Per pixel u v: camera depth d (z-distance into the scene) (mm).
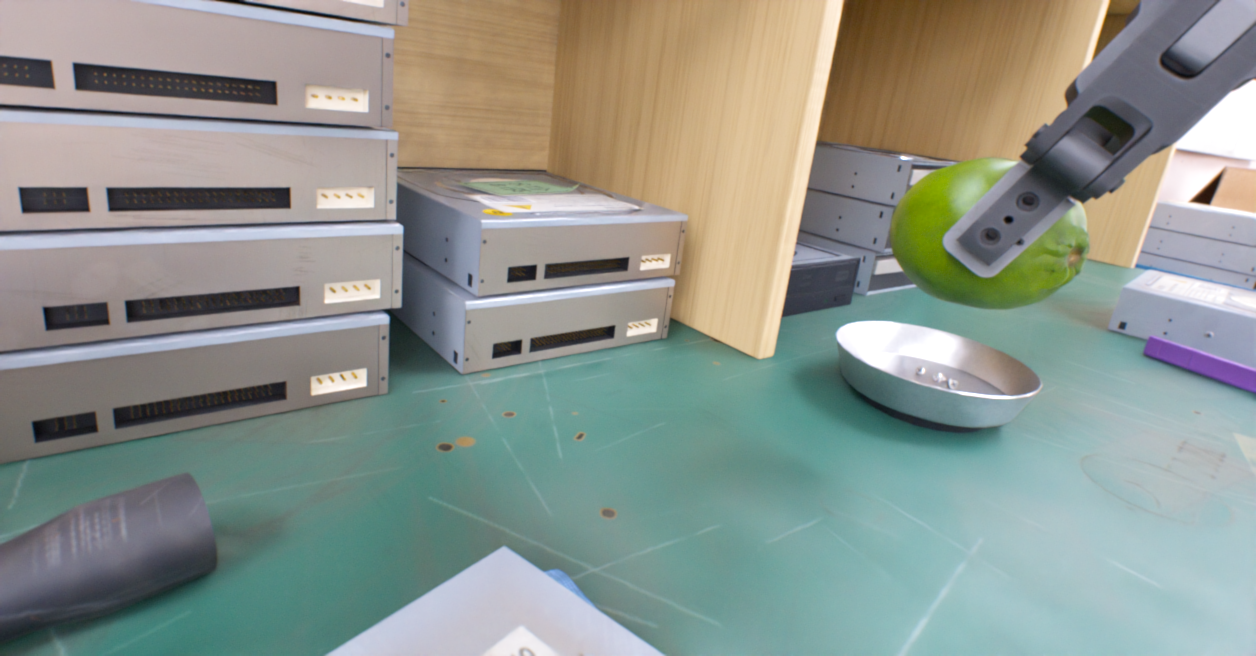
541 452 287
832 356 443
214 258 261
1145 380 470
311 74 260
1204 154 2341
